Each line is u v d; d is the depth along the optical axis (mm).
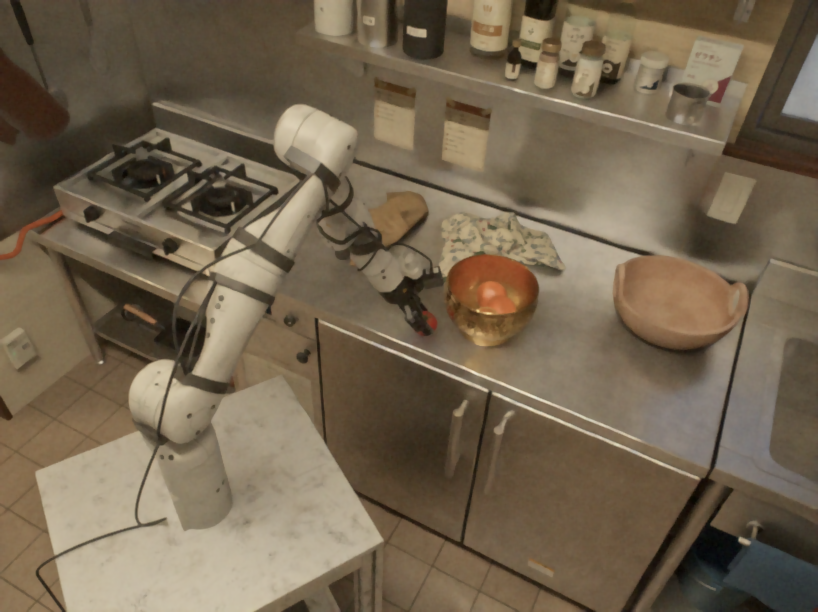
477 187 1887
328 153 924
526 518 1664
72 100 2044
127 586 1039
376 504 2077
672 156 1575
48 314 2247
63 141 2065
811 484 1258
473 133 1788
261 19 1892
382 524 2029
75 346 2405
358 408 1724
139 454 1214
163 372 927
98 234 2007
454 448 1526
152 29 2111
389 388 1607
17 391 2245
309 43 1597
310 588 1079
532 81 1453
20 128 1850
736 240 1625
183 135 2307
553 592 1900
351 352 1592
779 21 1320
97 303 2426
